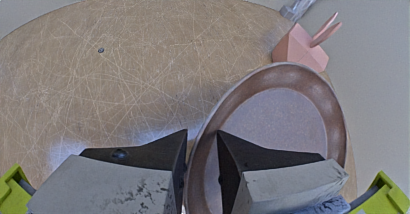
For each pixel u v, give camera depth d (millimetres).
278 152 55
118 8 251
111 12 242
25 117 126
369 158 250
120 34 229
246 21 343
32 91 143
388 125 193
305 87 122
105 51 209
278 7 430
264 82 110
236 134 111
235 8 355
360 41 249
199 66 247
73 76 179
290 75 112
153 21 259
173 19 274
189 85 230
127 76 207
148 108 200
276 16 419
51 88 159
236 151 58
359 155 289
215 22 304
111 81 197
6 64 118
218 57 266
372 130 249
